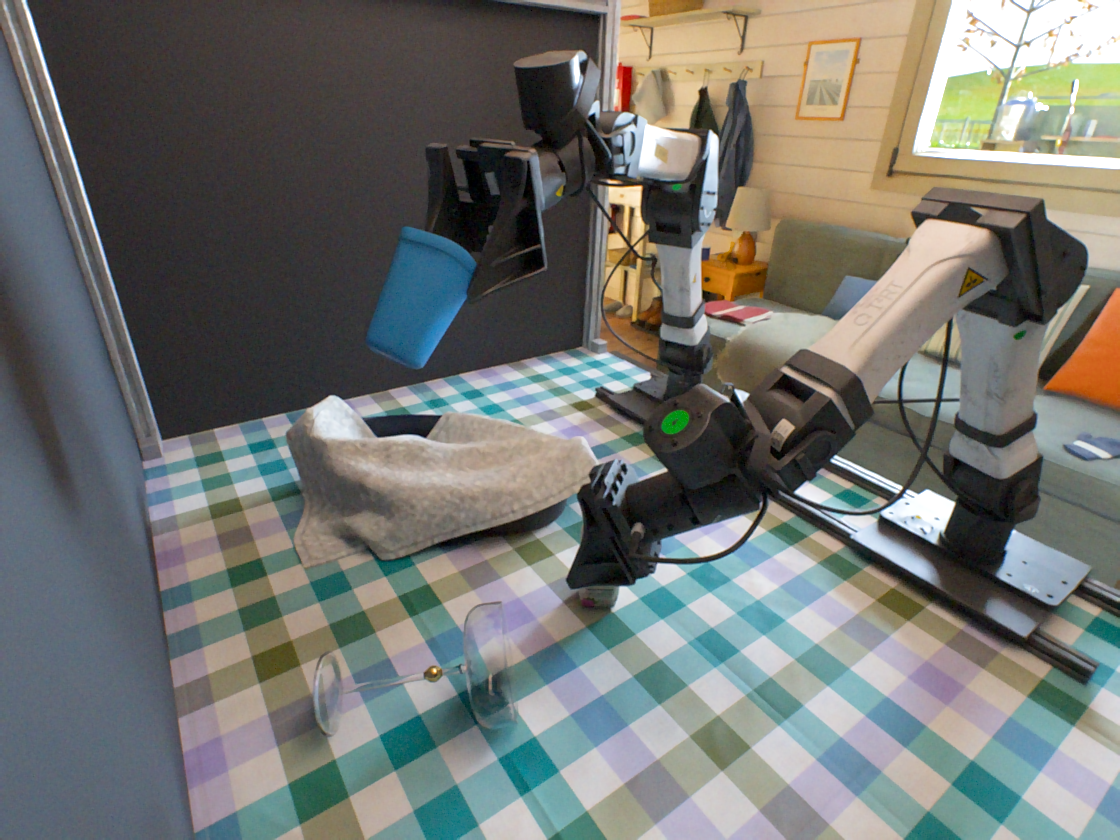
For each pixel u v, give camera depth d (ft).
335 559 2.399
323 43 2.941
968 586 2.236
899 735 1.779
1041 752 1.742
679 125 12.406
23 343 1.154
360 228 3.378
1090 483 5.564
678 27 11.850
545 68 1.666
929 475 6.755
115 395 2.628
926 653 2.057
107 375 2.532
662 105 12.419
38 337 1.313
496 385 3.980
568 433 3.407
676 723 1.795
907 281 1.605
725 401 1.496
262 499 2.762
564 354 4.524
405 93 3.241
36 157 2.221
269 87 2.884
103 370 2.432
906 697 1.897
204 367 3.194
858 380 1.563
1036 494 2.141
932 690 1.923
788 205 10.836
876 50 9.052
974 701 1.890
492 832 1.511
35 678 0.718
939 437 6.559
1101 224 7.447
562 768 1.663
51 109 2.417
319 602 2.197
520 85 1.732
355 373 3.693
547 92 1.705
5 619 0.677
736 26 10.828
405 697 1.851
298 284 3.304
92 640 1.035
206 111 2.782
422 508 2.384
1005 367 1.843
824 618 2.190
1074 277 1.655
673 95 12.350
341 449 2.584
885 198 9.451
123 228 2.773
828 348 1.651
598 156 1.958
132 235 2.802
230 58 2.758
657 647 2.050
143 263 2.867
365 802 1.568
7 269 1.199
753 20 10.536
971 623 2.186
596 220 4.172
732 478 1.605
